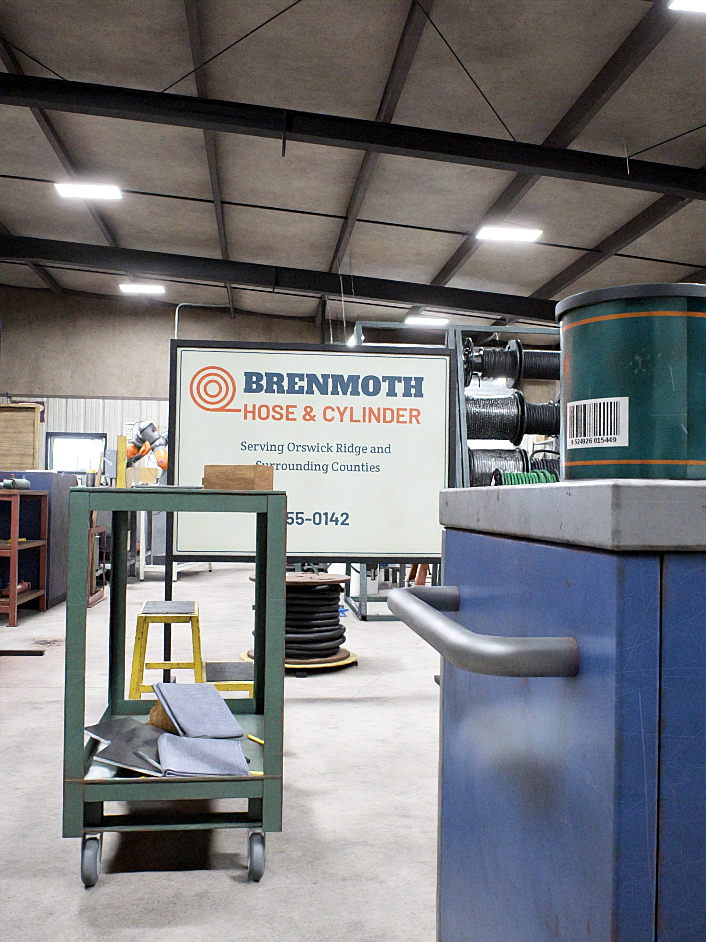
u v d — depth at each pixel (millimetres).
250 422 3778
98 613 6249
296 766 2740
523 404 7010
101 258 11031
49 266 12657
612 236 9308
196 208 9692
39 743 2933
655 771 474
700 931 474
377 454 3832
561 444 786
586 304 743
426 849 2094
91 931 1659
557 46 5702
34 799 2386
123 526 2576
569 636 548
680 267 10097
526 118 6747
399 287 11427
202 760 1995
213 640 5157
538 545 613
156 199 9485
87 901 1785
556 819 563
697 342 711
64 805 1818
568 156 6950
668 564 478
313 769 2713
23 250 10931
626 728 473
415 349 3854
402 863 2010
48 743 2936
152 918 1719
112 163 8546
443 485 3859
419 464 3851
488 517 733
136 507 1861
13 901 1774
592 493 504
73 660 1830
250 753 2194
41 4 5679
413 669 4364
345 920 1727
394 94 6260
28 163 8710
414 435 3852
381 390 3843
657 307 711
